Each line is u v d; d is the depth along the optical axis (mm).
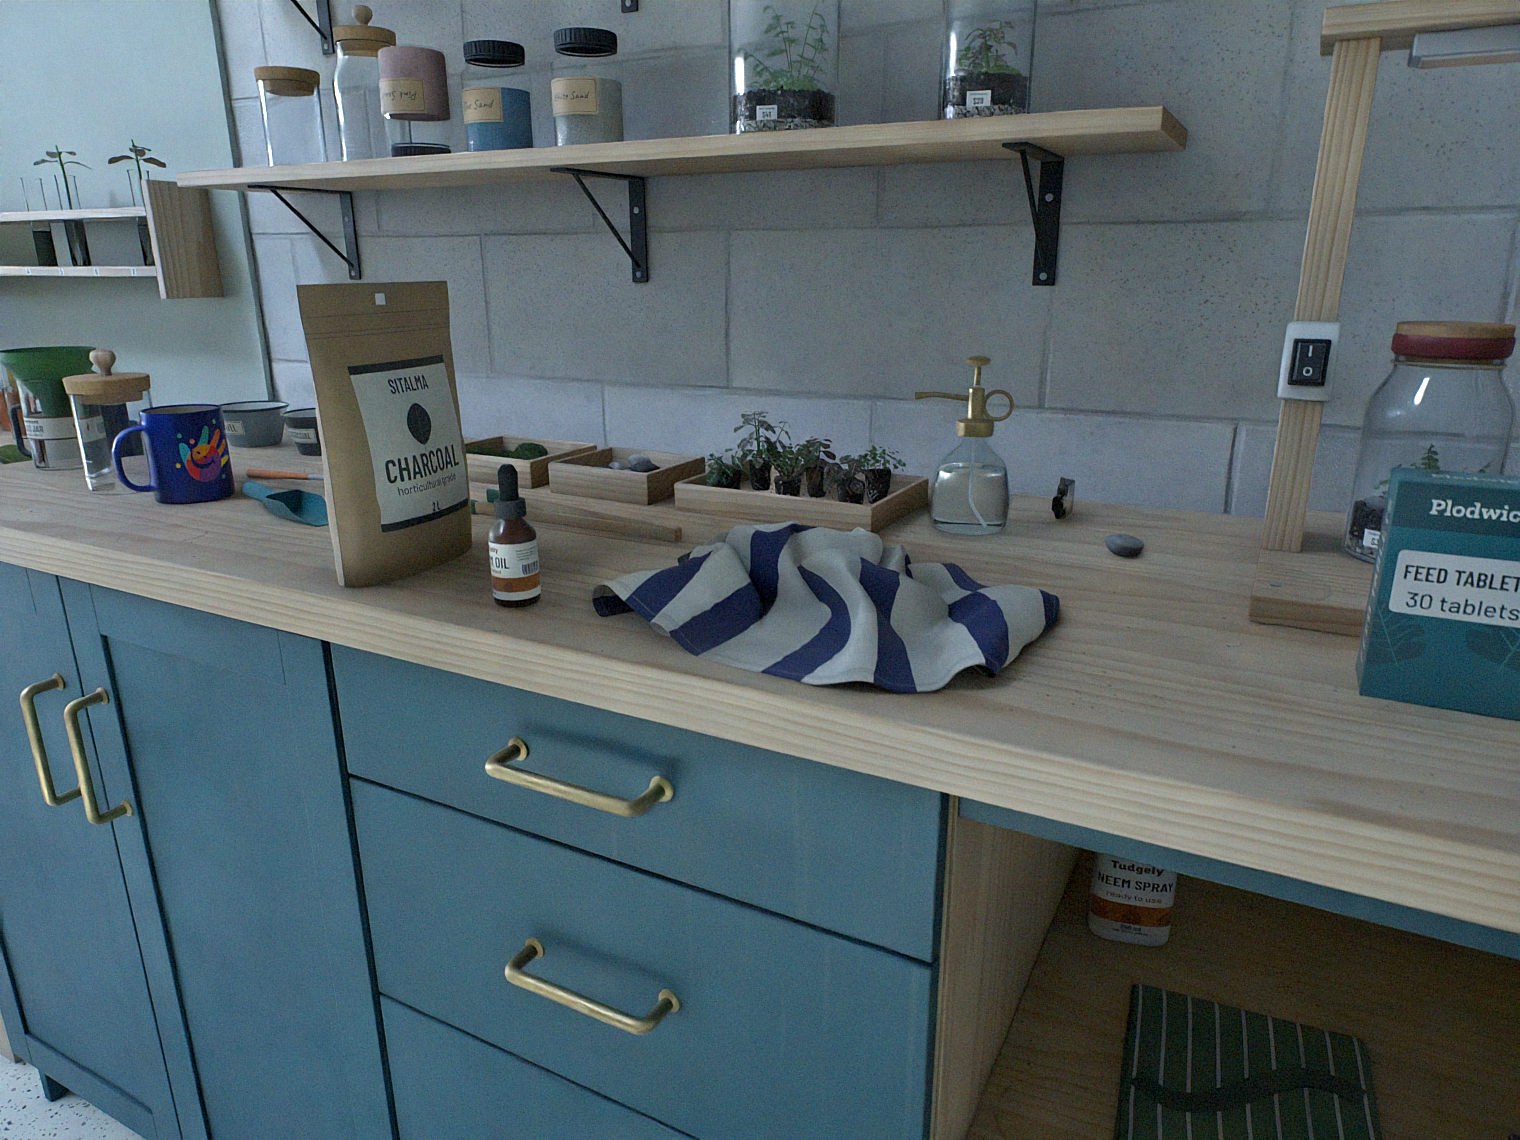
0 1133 1405
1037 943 973
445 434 872
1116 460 1096
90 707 1044
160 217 1589
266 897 988
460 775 796
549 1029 828
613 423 1403
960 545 935
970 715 585
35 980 1315
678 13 1199
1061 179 1044
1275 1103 800
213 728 952
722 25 1177
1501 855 450
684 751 679
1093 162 1030
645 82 1243
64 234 1866
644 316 1333
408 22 1388
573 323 1390
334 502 837
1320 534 886
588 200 1326
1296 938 1008
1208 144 978
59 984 1281
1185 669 651
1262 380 1009
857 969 658
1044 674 643
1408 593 583
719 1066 744
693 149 1035
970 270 1117
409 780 829
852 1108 693
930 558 895
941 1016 664
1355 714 585
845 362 1216
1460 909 464
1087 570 859
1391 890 476
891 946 640
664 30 1213
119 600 962
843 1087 692
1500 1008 913
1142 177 1012
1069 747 547
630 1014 776
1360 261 945
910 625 702
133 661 989
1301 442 806
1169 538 957
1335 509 1009
